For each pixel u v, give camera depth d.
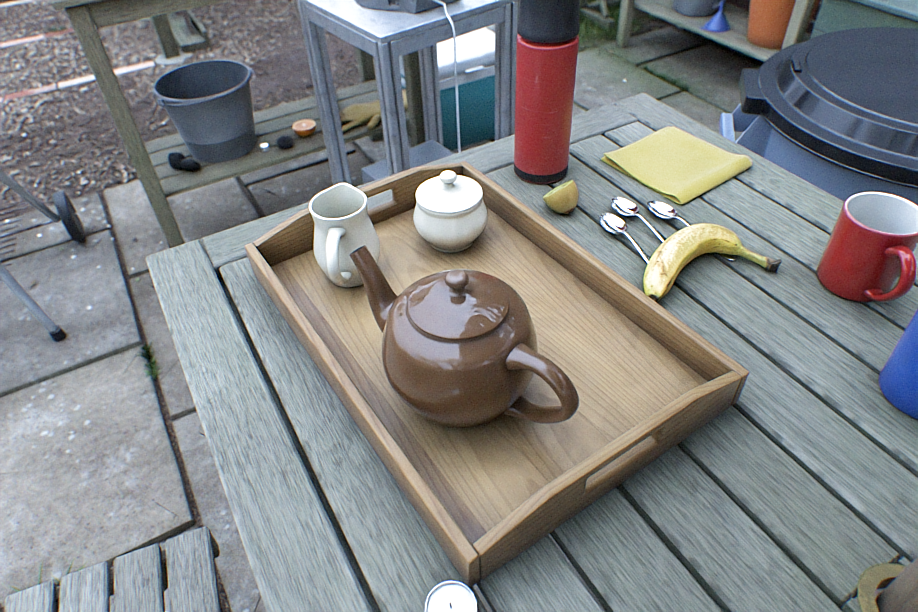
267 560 0.515
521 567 0.504
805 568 0.500
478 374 0.516
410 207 0.846
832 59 1.179
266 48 3.211
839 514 0.525
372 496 0.554
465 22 1.445
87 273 1.958
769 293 0.726
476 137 2.423
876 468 0.554
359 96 2.220
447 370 0.513
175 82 1.926
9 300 1.880
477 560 0.469
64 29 3.501
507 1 1.484
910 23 1.859
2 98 2.891
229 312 0.730
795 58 1.194
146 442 1.491
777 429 0.588
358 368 0.650
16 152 2.521
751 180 0.886
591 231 0.815
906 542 0.505
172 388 1.612
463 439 0.583
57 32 3.479
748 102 1.169
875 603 0.471
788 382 0.627
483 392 0.525
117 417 1.549
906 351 0.572
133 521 1.343
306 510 0.546
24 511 1.370
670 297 0.721
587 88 2.746
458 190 0.743
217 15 3.584
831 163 1.074
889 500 0.532
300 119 2.113
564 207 0.826
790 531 0.516
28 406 1.583
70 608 0.777
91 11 1.448
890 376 0.596
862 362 0.651
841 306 0.700
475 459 0.567
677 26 3.187
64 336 1.751
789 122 1.093
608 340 0.665
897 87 1.089
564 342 0.665
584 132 0.999
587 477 0.499
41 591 0.793
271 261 0.770
